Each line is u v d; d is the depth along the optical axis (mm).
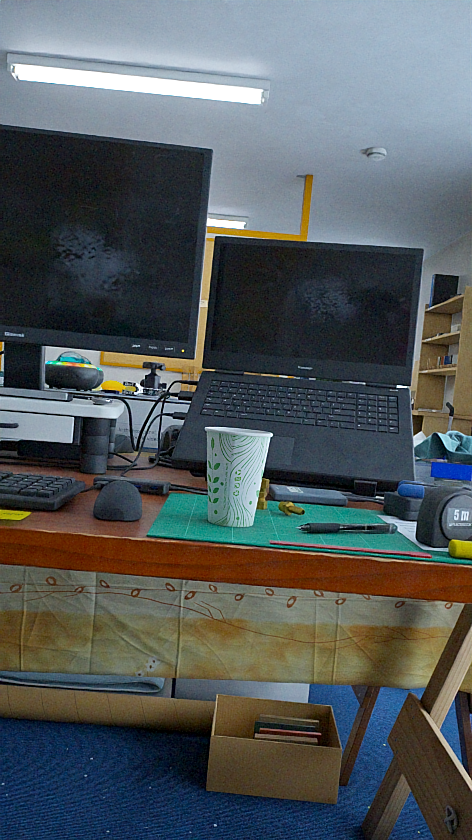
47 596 1525
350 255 1349
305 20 2709
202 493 1014
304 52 2960
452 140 3768
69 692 1825
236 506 783
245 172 4632
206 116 3746
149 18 2799
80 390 1733
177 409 1696
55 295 1244
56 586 1525
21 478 870
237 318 1375
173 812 1480
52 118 3979
